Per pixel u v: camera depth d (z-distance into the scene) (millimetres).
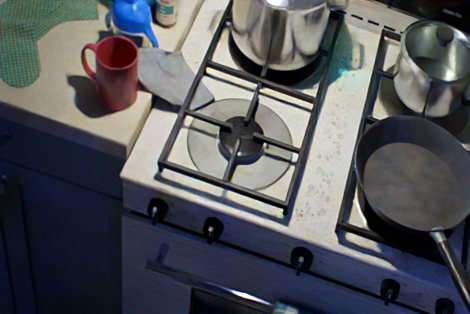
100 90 1526
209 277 1633
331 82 1772
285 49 1661
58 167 1637
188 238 1566
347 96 1756
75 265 1866
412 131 1646
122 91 1520
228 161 1570
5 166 1671
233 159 1531
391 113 1752
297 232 1505
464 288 1370
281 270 1568
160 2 1671
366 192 1548
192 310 1723
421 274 1511
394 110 1761
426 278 1508
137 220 1564
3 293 1994
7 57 1563
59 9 1677
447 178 1618
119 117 1541
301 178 1587
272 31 1630
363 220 1556
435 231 1470
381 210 1469
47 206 1743
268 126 1649
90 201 1687
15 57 1568
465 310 1545
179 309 1732
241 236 1546
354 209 1569
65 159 1616
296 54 1680
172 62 1670
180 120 1561
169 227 1570
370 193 1548
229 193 1525
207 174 1495
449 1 1805
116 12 1571
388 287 1519
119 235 1742
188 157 1556
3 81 1530
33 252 1867
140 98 1582
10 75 1541
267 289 1618
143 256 1635
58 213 1751
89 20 1681
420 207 1555
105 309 1961
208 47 1700
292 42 1652
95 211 1719
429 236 1568
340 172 1619
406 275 1504
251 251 1585
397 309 1572
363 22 1893
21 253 1865
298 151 1581
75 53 1616
